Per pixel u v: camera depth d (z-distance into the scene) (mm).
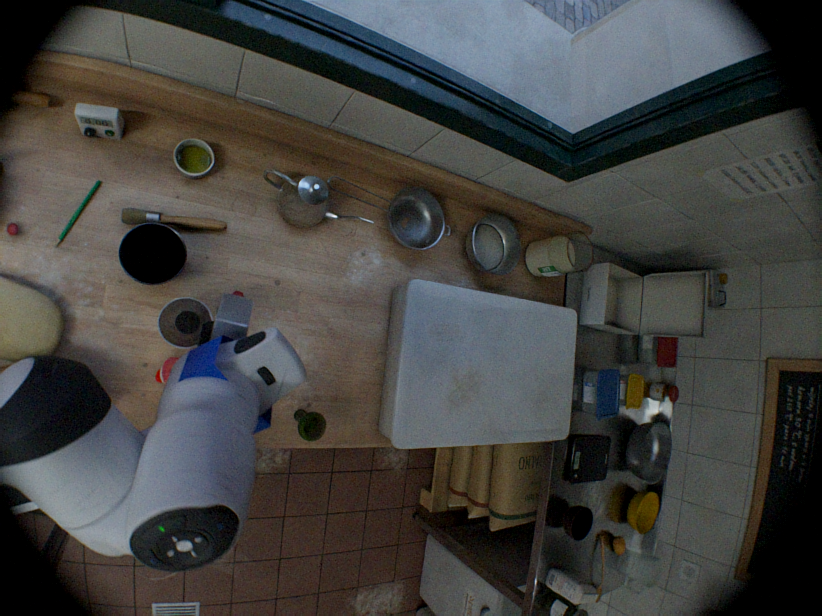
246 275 837
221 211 817
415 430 901
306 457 1765
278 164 879
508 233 1152
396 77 673
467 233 1128
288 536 1703
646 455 1545
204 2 513
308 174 912
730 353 1418
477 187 1025
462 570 1702
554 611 1201
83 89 683
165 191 765
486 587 1547
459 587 1694
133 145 736
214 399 310
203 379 321
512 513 1610
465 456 1893
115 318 714
